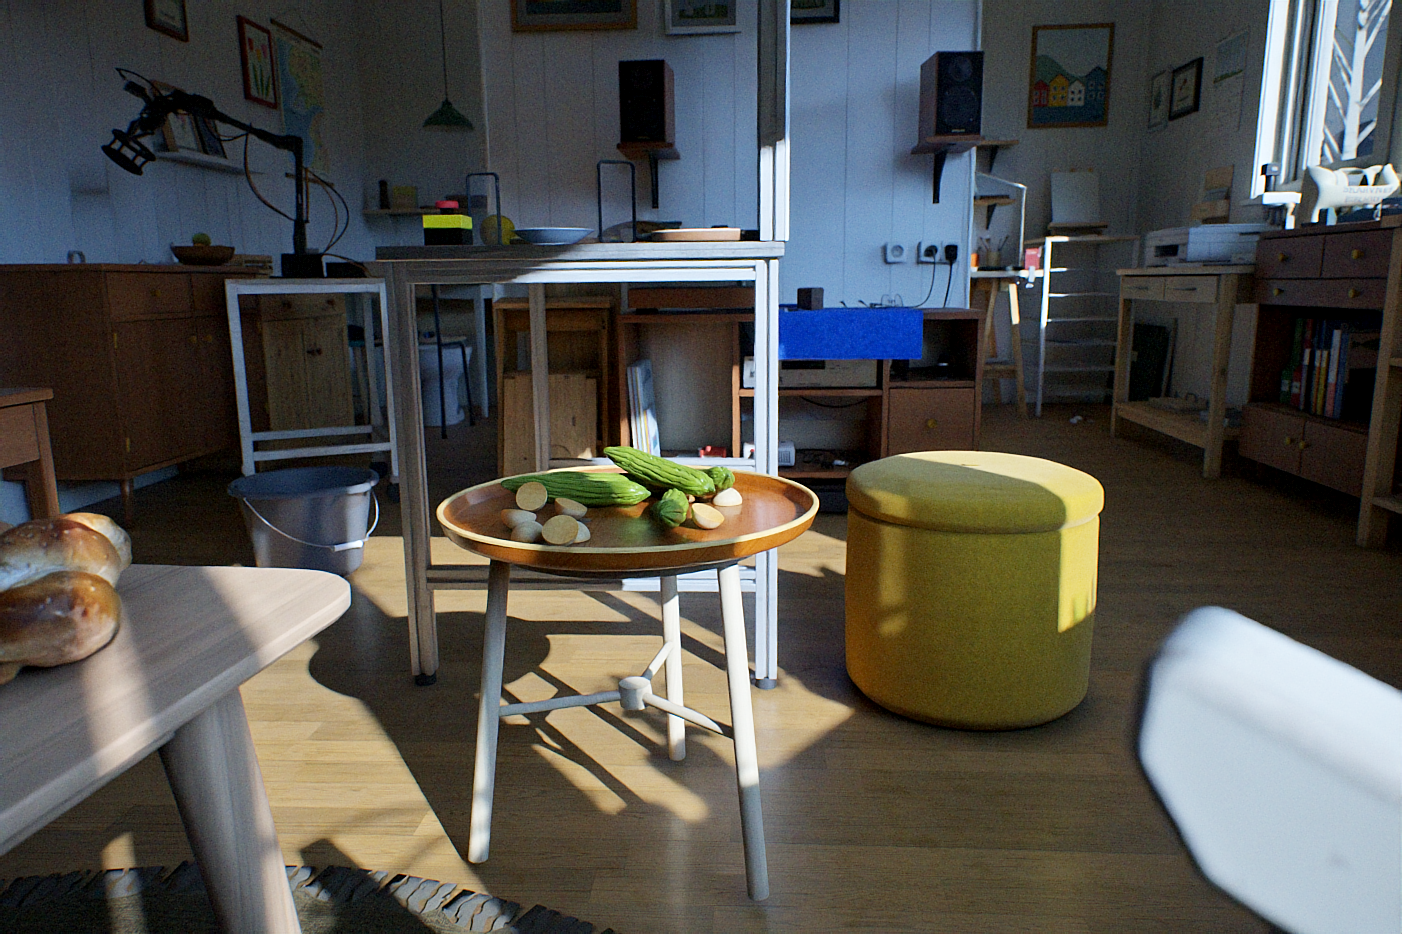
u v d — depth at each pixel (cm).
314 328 412.7
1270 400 338.7
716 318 285.8
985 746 153.0
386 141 559.0
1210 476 349.0
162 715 51.9
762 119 155.8
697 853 125.4
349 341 467.1
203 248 341.4
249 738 69.5
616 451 128.1
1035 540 149.2
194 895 118.0
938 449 289.9
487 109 320.6
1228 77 437.0
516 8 312.1
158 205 369.2
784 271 324.5
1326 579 234.5
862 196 318.6
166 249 373.9
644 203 323.1
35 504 167.7
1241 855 21.9
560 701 122.0
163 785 144.6
